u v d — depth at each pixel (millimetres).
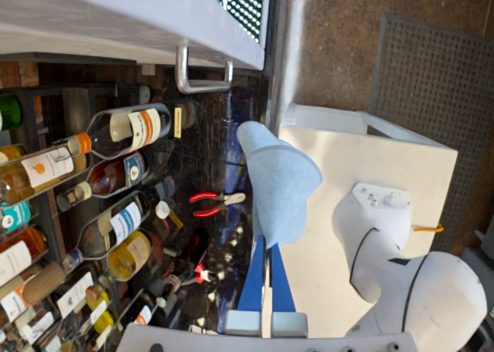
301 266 682
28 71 631
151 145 630
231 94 542
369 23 1271
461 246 1487
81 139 356
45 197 529
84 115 539
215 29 195
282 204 176
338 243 634
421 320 242
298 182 191
